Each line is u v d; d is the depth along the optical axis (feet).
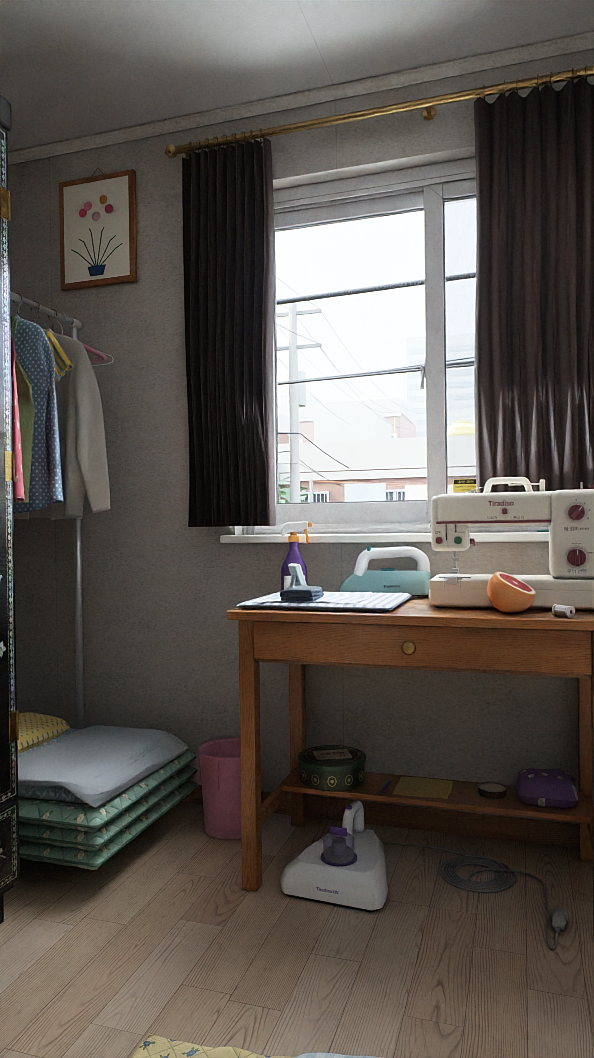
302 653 5.779
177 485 7.944
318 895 5.763
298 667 7.224
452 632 5.415
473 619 5.296
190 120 7.779
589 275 6.510
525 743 6.855
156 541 8.032
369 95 7.236
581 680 6.414
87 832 5.913
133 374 8.095
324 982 4.767
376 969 4.899
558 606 5.240
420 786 6.604
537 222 6.563
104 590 8.244
